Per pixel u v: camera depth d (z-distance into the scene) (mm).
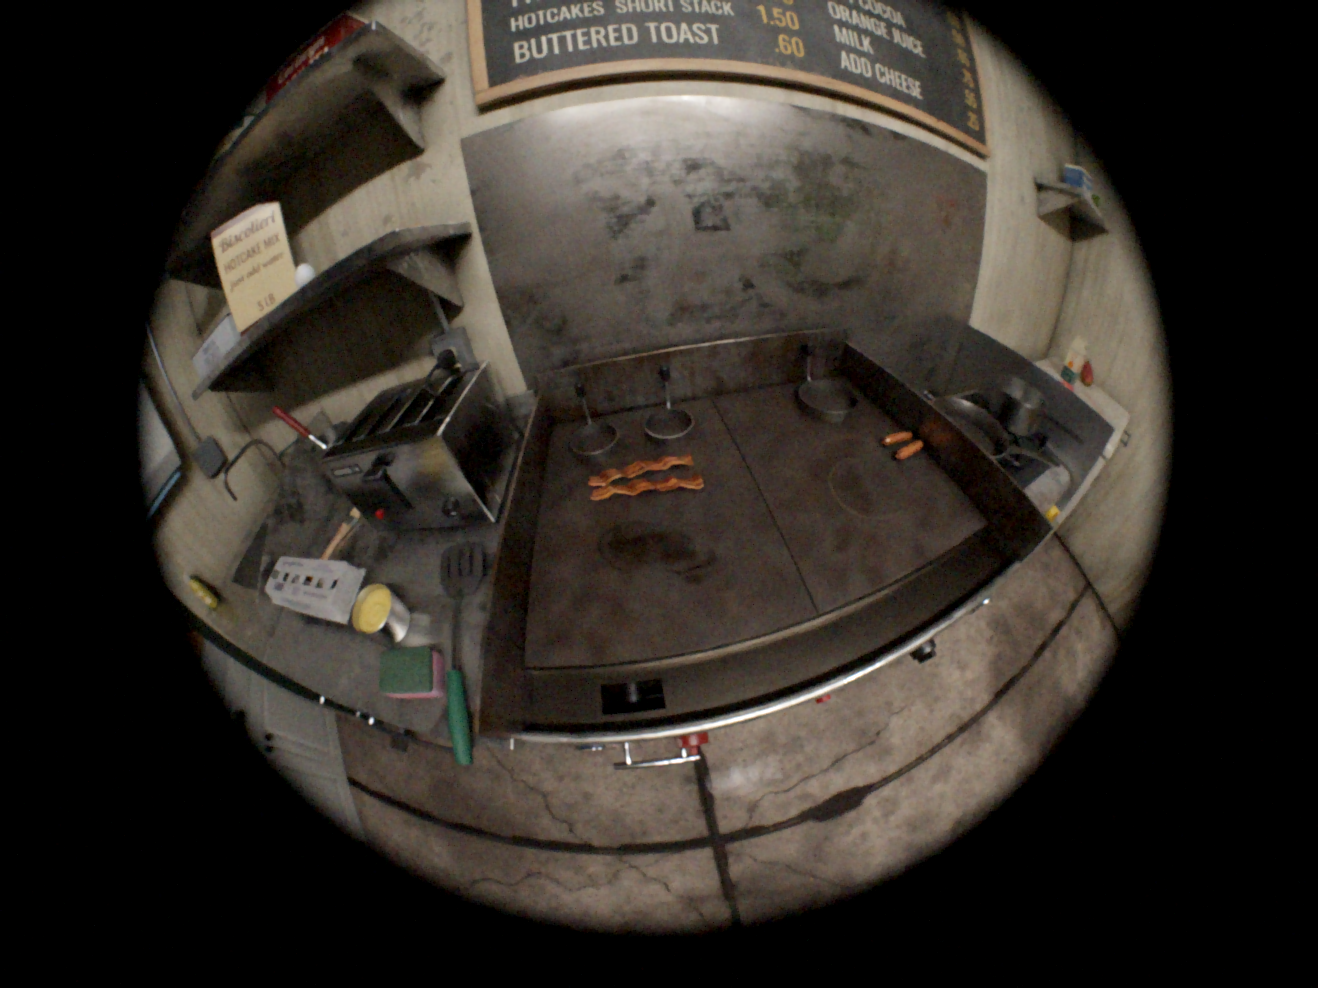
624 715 254
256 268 236
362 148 288
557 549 418
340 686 217
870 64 281
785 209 500
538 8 204
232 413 452
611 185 449
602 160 420
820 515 406
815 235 533
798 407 617
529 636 313
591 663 286
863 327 669
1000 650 593
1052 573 687
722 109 380
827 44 267
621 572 381
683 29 266
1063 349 736
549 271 520
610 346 623
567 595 359
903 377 779
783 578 343
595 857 354
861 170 448
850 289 608
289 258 290
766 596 328
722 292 589
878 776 446
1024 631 585
